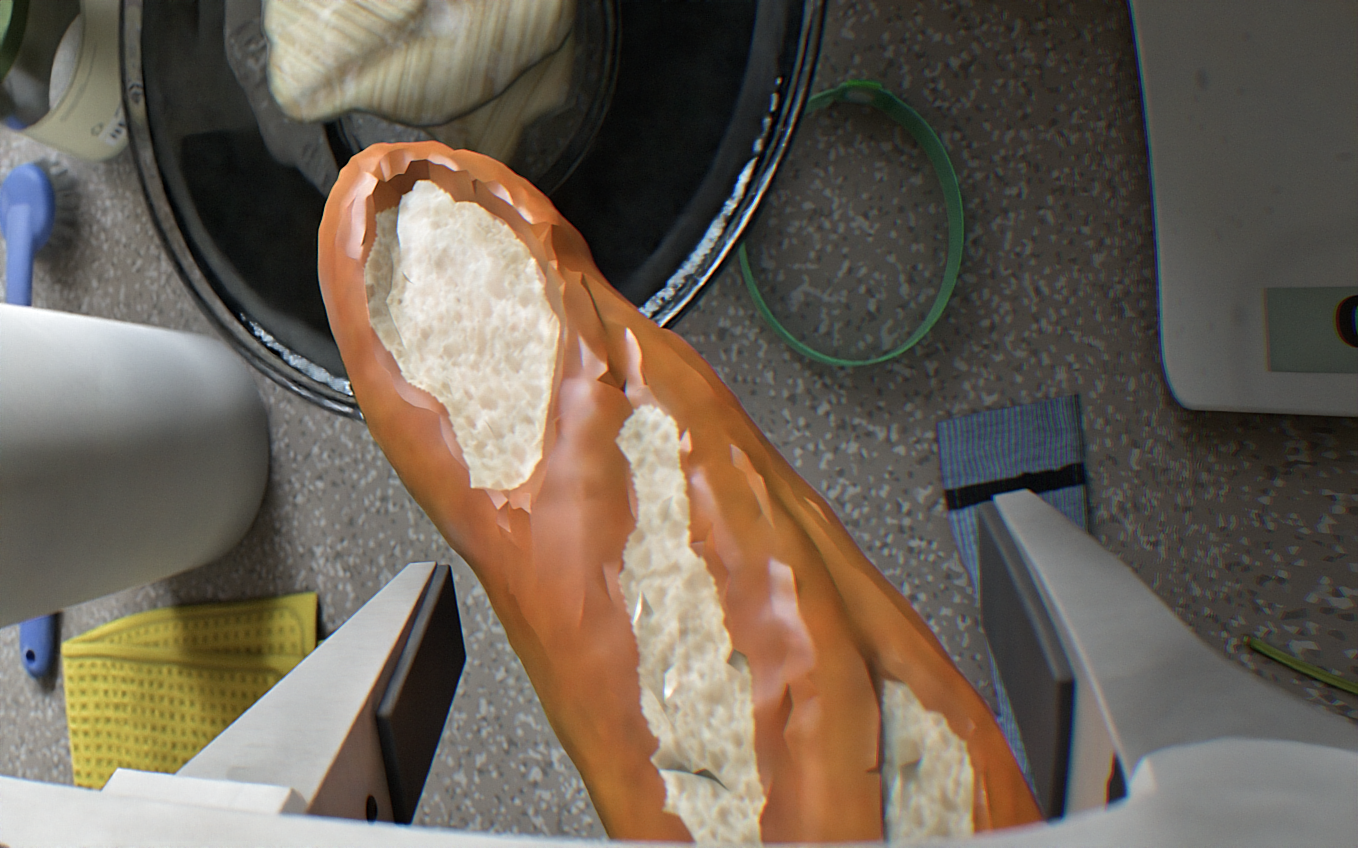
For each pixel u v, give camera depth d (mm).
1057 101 243
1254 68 169
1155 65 198
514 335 111
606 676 90
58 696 526
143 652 463
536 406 107
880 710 72
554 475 99
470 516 108
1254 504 177
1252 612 176
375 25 312
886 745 70
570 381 101
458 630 119
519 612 102
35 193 503
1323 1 161
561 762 356
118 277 508
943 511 272
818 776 73
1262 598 175
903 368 282
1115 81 224
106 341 356
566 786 354
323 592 426
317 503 430
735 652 82
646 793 85
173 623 464
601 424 97
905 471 281
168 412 365
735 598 83
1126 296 224
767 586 81
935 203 275
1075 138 239
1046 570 63
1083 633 53
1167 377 201
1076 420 237
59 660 526
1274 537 173
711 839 79
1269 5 167
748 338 318
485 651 378
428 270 123
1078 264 239
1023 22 251
